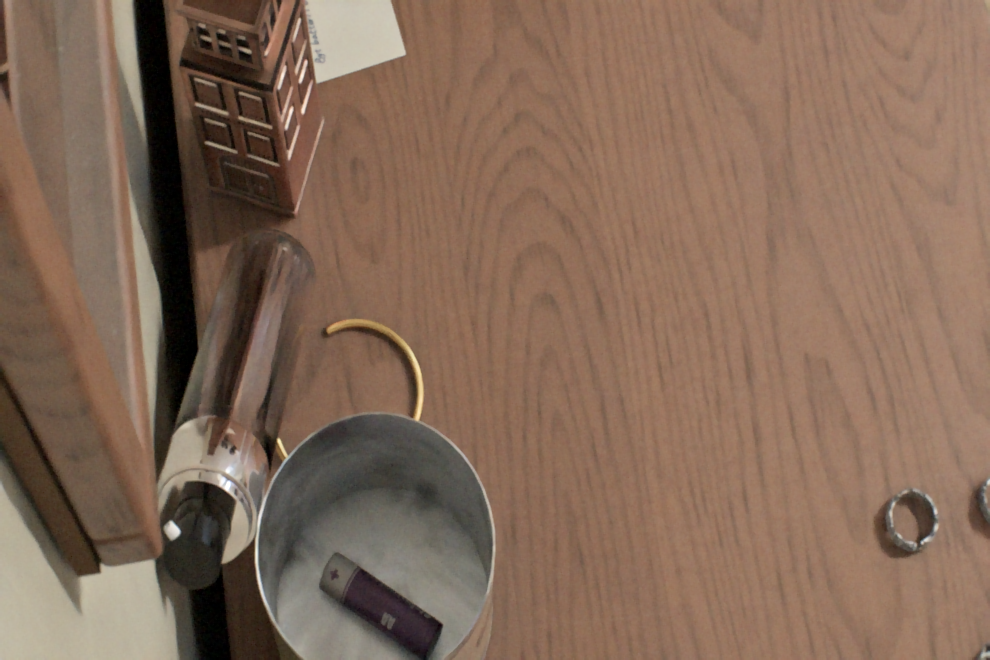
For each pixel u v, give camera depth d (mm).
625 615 770
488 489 786
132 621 593
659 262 820
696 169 834
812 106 845
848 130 841
